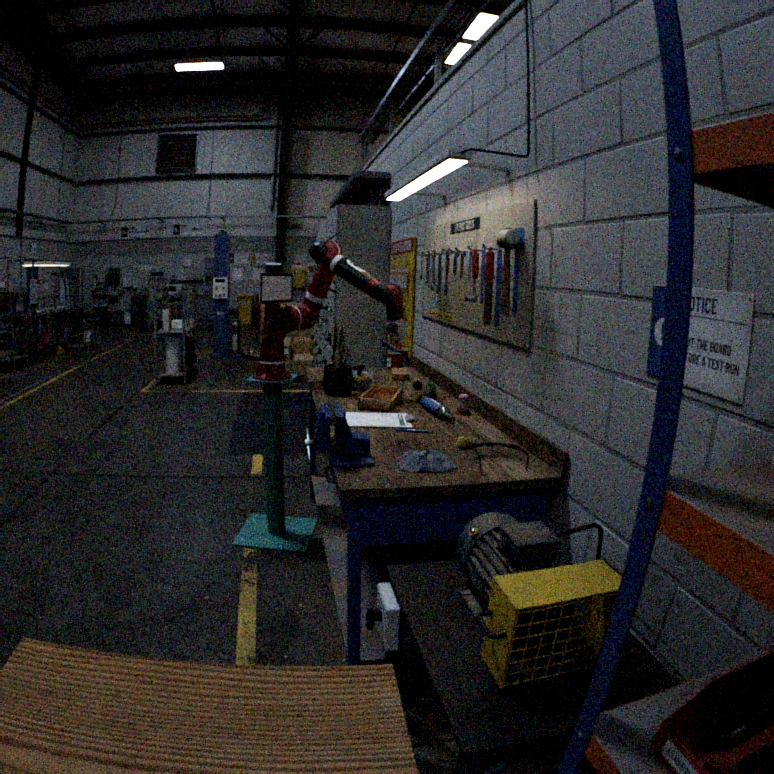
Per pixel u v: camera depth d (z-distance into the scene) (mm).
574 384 1596
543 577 961
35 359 8686
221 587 2440
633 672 911
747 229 867
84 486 3451
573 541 1570
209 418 5442
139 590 2310
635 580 508
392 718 779
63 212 13454
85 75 11131
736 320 919
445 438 2008
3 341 9516
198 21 10233
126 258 14923
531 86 1742
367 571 2335
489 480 1592
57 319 9177
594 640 1005
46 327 8381
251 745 690
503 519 1253
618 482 1351
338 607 2040
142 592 2298
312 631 2159
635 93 1164
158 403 5949
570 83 1478
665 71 423
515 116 1905
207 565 2632
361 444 1732
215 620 2165
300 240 15878
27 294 11559
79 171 14011
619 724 552
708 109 915
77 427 4817
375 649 1780
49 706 670
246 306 15307
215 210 15190
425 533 1606
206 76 13325
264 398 2876
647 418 1233
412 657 1749
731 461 936
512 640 875
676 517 457
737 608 865
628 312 1308
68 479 3536
